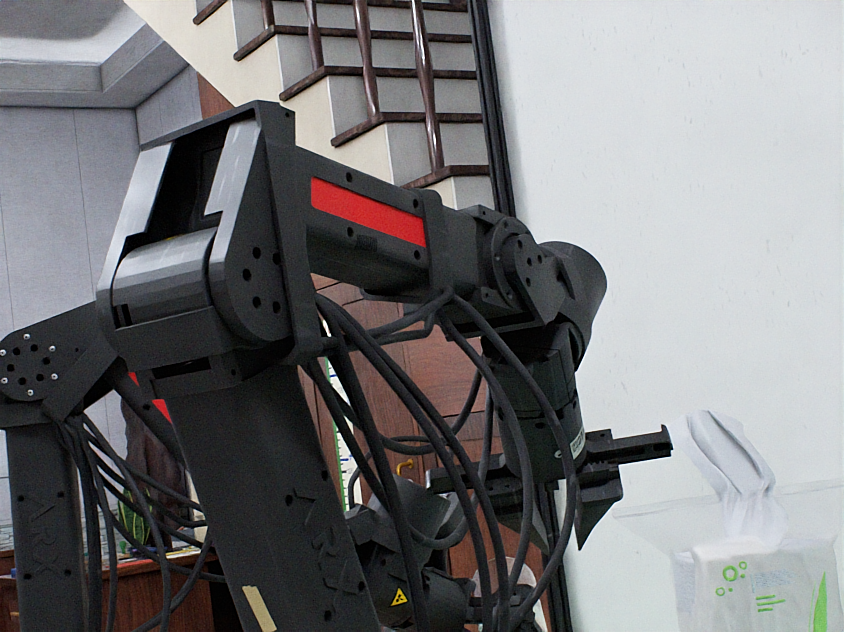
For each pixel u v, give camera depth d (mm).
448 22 4123
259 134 640
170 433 1077
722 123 1487
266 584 653
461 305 770
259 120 642
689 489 1562
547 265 857
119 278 644
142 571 4641
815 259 1399
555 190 1724
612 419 1668
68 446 1047
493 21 1809
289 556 642
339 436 3392
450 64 3808
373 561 1092
